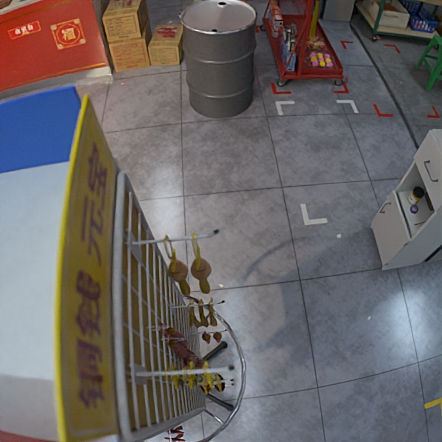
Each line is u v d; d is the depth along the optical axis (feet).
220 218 6.994
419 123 8.430
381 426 5.095
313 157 7.745
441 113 8.693
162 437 5.018
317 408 5.315
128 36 8.282
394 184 7.472
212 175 7.464
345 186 7.407
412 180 5.455
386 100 8.768
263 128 8.108
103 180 1.051
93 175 0.954
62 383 0.573
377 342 5.858
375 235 6.625
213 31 6.196
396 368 5.608
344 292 6.318
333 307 6.184
